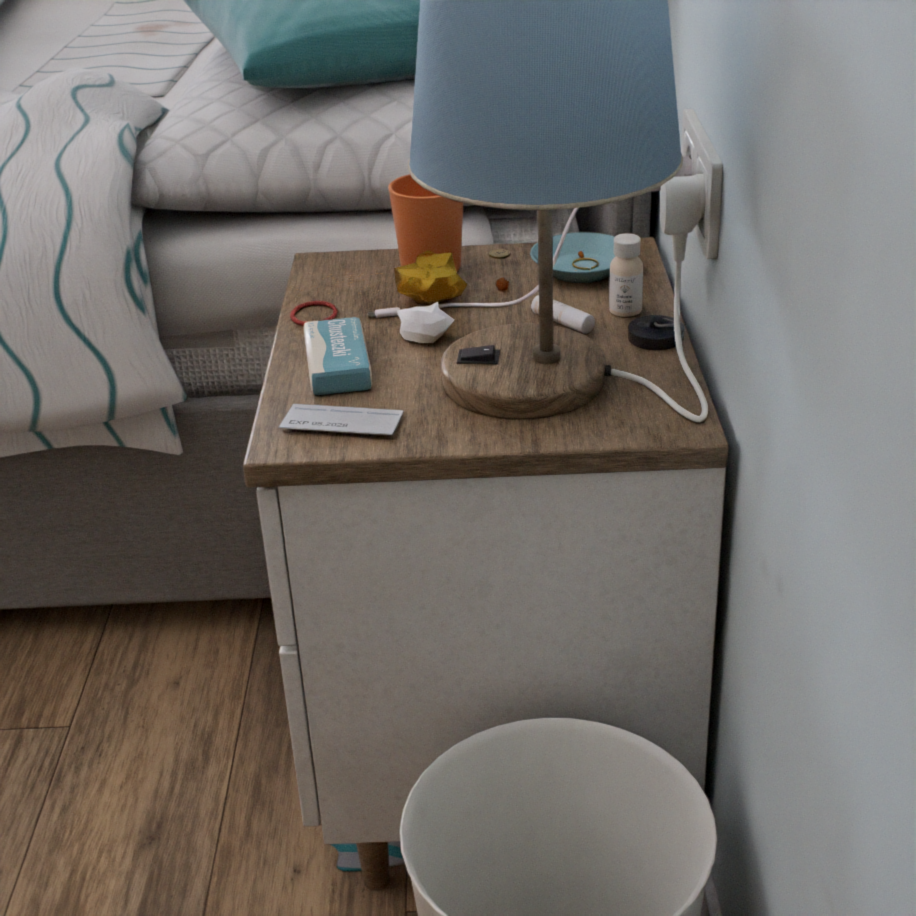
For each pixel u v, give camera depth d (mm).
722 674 1176
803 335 839
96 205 1416
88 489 1594
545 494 1073
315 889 1351
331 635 1142
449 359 1141
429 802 1109
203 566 1653
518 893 1231
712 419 1080
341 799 1239
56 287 1426
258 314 1525
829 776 822
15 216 1434
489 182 962
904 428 650
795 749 909
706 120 1142
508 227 1517
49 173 1458
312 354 1156
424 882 1112
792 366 871
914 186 621
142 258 1461
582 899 1235
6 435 1515
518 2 906
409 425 1091
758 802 1043
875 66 672
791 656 909
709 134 1131
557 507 1079
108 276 1423
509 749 1156
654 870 1165
